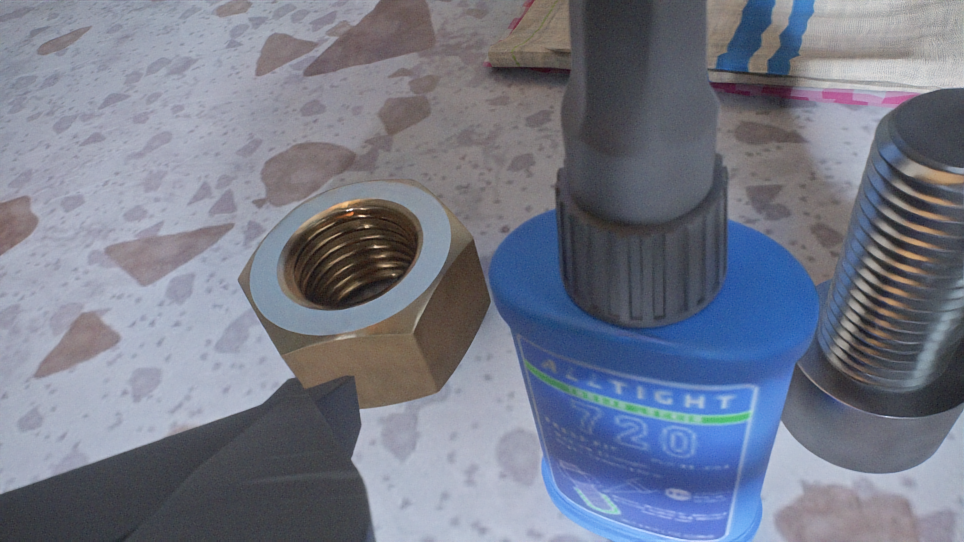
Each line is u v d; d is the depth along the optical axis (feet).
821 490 0.404
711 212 0.216
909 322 0.330
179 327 0.588
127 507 0.198
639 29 0.174
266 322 0.453
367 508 0.181
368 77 0.799
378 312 0.440
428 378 0.472
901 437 0.369
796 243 0.526
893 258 0.308
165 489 0.211
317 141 0.733
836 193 0.552
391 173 0.674
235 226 0.664
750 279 0.255
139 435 0.520
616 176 0.204
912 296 0.313
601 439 0.317
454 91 0.748
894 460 0.389
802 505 0.400
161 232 0.679
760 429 0.286
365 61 0.824
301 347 0.438
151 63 0.924
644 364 0.251
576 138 0.205
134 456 0.243
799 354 0.247
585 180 0.214
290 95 0.805
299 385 0.351
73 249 0.687
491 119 0.702
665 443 0.298
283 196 0.681
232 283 0.612
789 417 0.421
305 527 0.173
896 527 0.383
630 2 0.170
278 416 0.290
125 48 0.969
